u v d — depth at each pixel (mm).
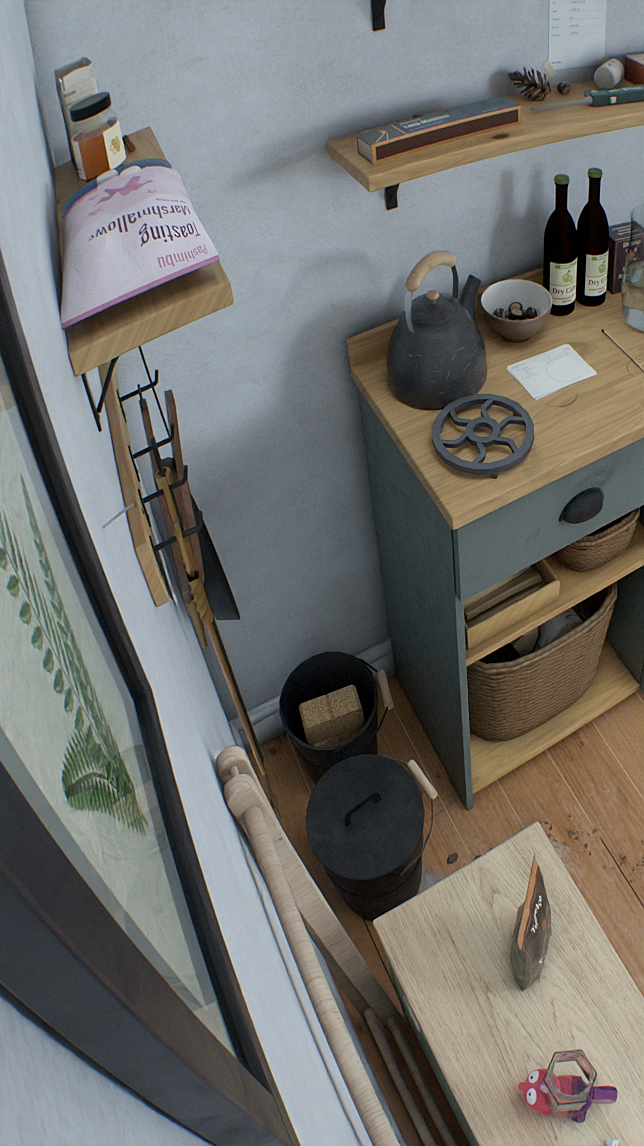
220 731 1347
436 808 1913
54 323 560
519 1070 1084
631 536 1699
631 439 1388
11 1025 110
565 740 2017
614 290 1665
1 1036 104
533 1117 1035
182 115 1103
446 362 1384
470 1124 1034
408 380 1406
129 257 643
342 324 1501
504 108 1246
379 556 1877
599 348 1538
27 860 104
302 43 1138
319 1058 674
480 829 1873
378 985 1376
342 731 1871
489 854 1321
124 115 1049
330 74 1196
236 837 822
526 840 1334
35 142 709
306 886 1036
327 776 1664
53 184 882
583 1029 1119
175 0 984
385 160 1183
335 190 1331
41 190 682
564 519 1421
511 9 1280
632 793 1909
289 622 1868
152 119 1079
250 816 866
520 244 1611
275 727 2025
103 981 120
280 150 1232
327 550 1808
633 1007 1135
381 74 1242
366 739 1785
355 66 1210
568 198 1603
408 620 1813
